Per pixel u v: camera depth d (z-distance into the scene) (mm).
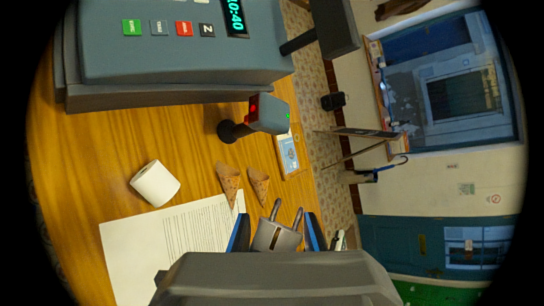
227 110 528
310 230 144
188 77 318
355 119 2952
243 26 344
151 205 375
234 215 505
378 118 2759
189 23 292
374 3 2490
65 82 234
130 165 358
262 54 366
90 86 246
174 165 416
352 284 88
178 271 95
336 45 331
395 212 2836
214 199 471
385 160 2803
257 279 92
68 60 227
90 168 312
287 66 417
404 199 2733
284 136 669
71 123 297
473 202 2224
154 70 267
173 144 420
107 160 332
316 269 97
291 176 665
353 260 101
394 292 93
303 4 2763
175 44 283
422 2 2106
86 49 221
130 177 355
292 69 428
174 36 282
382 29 2514
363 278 90
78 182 297
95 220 307
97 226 308
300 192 707
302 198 711
